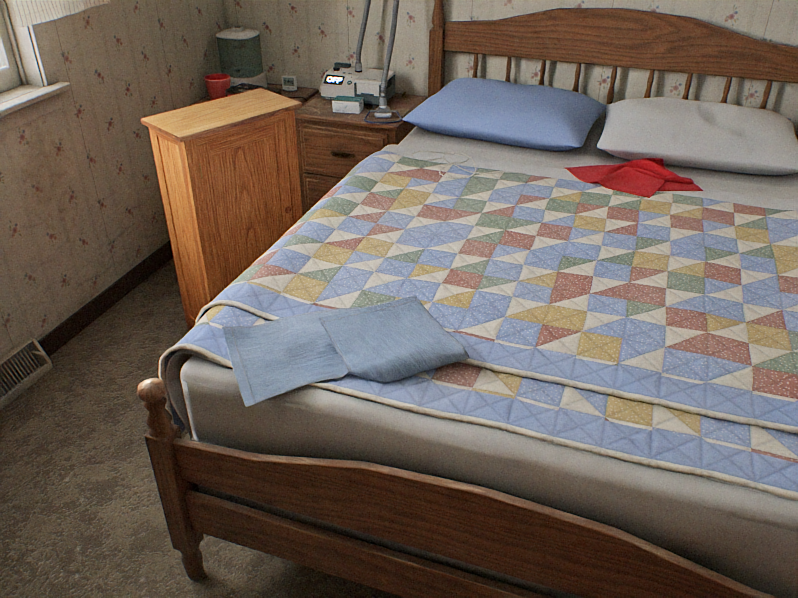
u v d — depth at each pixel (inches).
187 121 86.74
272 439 59.30
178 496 63.55
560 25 106.96
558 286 67.79
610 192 85.30
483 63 115.43
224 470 60.22
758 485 47.86
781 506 46.91
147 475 82.50
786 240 75.75
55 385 95.77
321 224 76.58
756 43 99.66
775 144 88.65
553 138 94.47
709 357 58.47
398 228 77.39
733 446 50.90
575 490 50.84
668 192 86.12
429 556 60.09
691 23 101.06
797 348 60.04
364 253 72.75
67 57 94.37
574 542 50.73
